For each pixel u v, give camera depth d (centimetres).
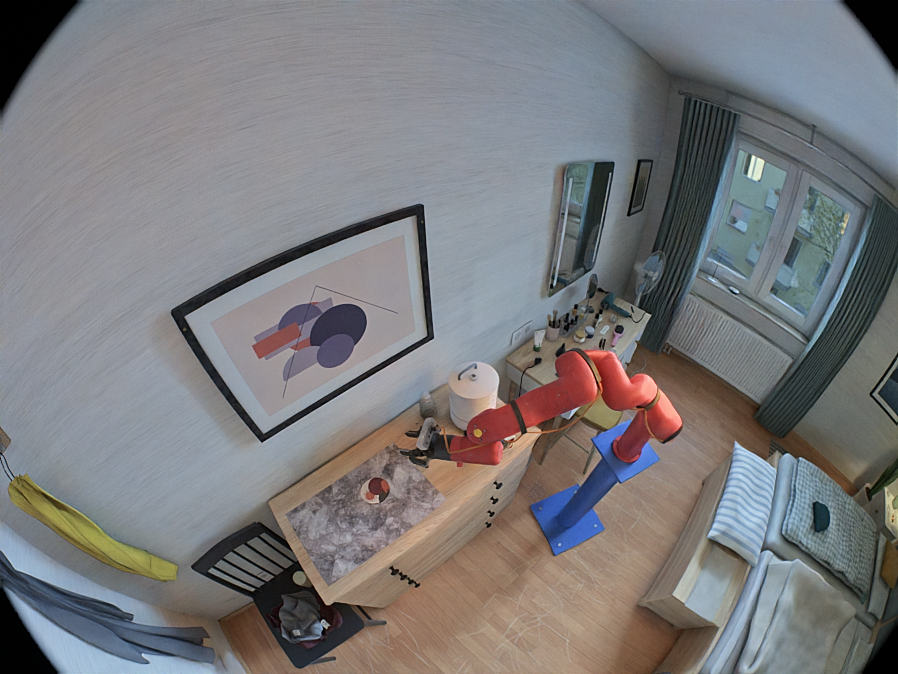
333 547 85.1
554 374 157.4
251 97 39.3
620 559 146.1
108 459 44.0
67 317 28.3
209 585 88.9
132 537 53.2
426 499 99.7
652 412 77.8
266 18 29.1
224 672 67.4
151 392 51.4
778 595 61.7
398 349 106.8
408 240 86.3
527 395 76.0
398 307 97.1
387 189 74.2
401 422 123.4
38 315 21.1
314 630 80.6
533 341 176.0
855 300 95.1
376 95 56.8
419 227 85.5
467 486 103.4
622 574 138.8
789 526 88.9
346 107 54.3
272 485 95.5
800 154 99.3
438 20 51.2
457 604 134.6
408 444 116.0
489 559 154.3
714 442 197.3
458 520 111.8
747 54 50.6
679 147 167.0
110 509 45.4
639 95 130.9
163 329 49.3
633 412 226.5
